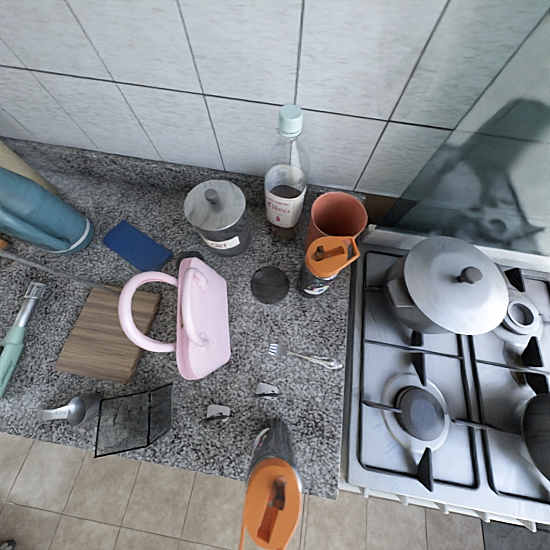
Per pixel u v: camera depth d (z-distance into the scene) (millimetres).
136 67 311
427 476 357
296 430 379
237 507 1005
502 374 444
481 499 372
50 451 1058
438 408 397
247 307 453
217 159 447
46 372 400
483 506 369
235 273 479
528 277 517
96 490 1012
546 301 502
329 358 420
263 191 495
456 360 451
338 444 373
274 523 214
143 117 385
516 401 427
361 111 315
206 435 373
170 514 989
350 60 264
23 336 410
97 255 484
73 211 455
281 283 465
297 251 502
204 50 279
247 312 449
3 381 380
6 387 389
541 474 387
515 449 399
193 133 398
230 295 461
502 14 212
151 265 471
